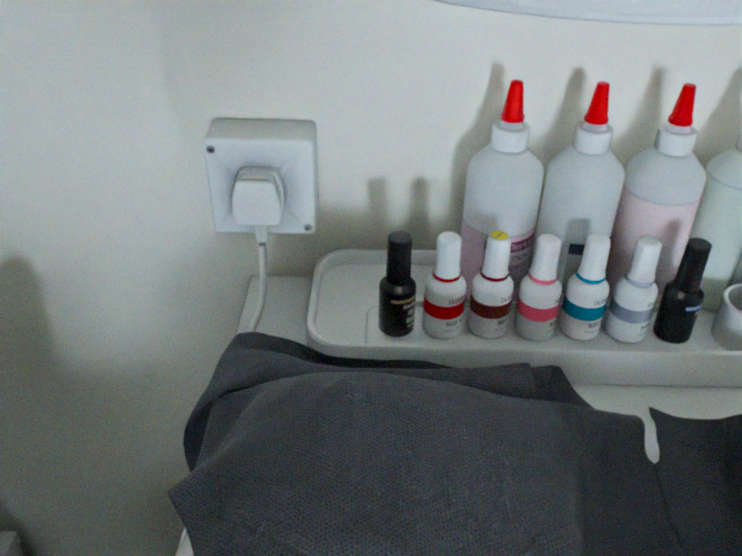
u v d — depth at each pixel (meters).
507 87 0.551
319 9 0.520
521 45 0.532
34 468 0.809
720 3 0.149
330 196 0.607
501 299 0.514
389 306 0.519
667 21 0.149
